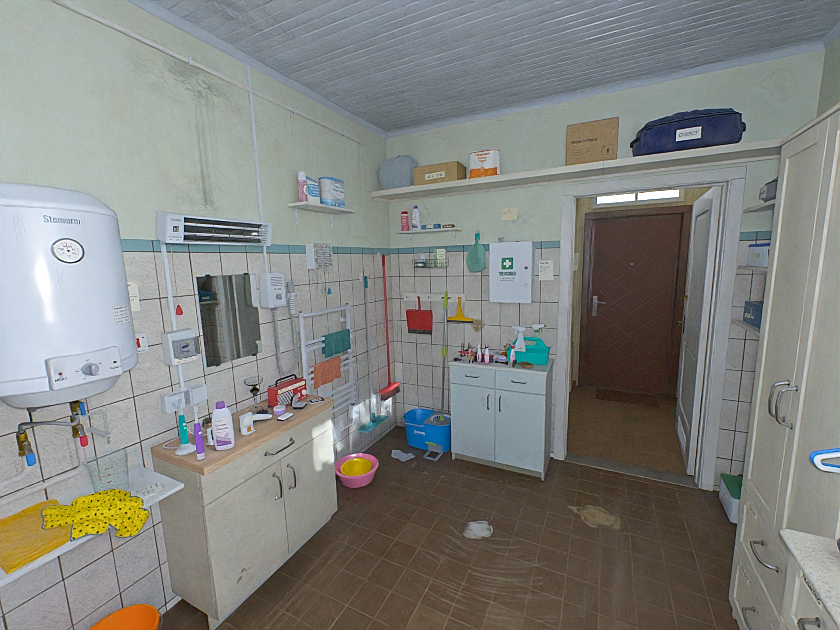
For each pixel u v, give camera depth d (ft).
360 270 9.784
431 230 9.871
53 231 3.289
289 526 6.351
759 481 4.616
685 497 8.032
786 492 3.899
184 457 5.065
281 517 6.178
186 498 5.115
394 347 11.524
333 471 7.351
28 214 3.163
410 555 6.651
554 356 9.363
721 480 7.860
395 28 5.788
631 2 5.339
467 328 10.321
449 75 7.306
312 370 7.894
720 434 8.019
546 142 8.707
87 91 4.548
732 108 6.699
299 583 6.129
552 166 8.726
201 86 5.800
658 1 5.333
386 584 6.066
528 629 5.266
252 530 5.663
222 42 5.984
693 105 7.397
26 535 3.754
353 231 9.441
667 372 13.808
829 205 3.426
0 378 3.203
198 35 5.693
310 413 6.549
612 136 7.423
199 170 5.832
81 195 3.574
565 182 8.624
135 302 5.112
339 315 9.090
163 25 5.276
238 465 5.389
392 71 7.089
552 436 9.693
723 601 5.610
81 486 4.670
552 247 8.994
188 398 5.758
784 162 4.318
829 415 3.287
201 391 5.860
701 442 8.303
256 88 6.694
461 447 9.575
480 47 6.368
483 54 6.588
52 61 4.253
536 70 7.203
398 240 10.891
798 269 3.940
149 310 5.279
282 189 7.329
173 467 5.148
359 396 10.004
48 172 4.265
